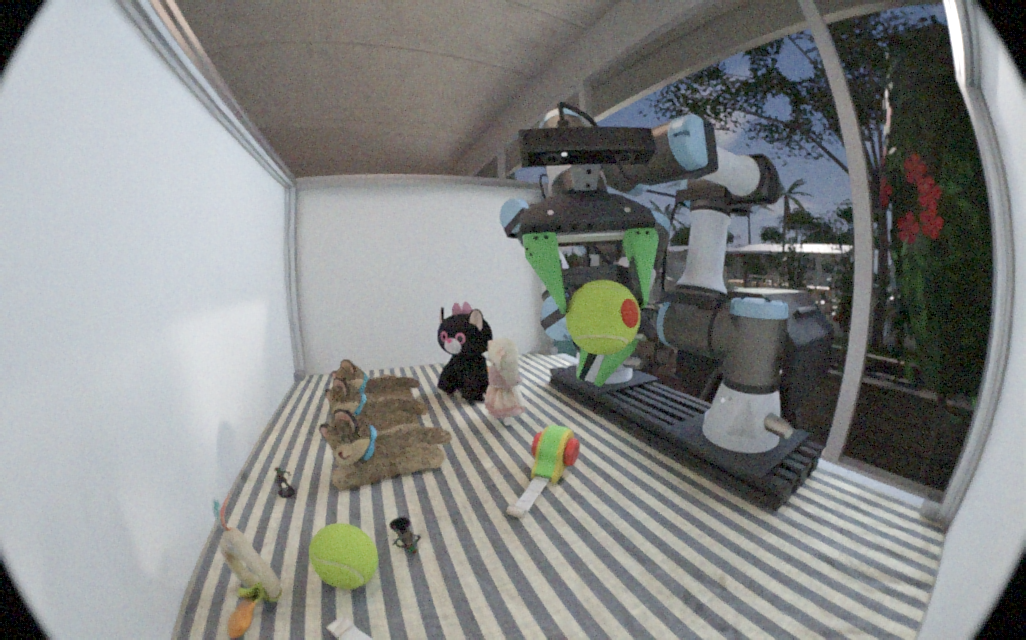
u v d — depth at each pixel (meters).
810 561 0.202
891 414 0.933
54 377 0.078
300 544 0.282
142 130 0.164
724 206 0.472
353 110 2.369
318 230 0.864
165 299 0.254
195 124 0.269
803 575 0.190
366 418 0.565
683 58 1.280
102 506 0.096
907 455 0.796
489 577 0.272
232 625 0.138
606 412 0.643
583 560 0.290
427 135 3.010
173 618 0.112
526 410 0.694
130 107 0.133
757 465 0.342
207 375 0.348
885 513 0.204
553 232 0.316
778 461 0.339
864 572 0.147
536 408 0.703
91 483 0.093
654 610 0.212
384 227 0.937
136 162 0.169
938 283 0.442
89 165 0.102
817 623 0.127
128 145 0.149
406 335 1.004
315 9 1.077
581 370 0.498
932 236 0.426
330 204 0.866
